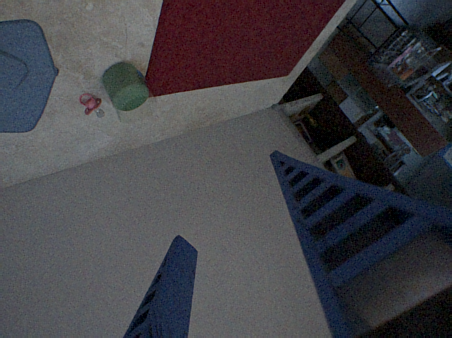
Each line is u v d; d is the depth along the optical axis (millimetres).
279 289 807
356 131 1619
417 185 5879
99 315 601
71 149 672
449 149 2850
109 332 593
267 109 1216
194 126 956
